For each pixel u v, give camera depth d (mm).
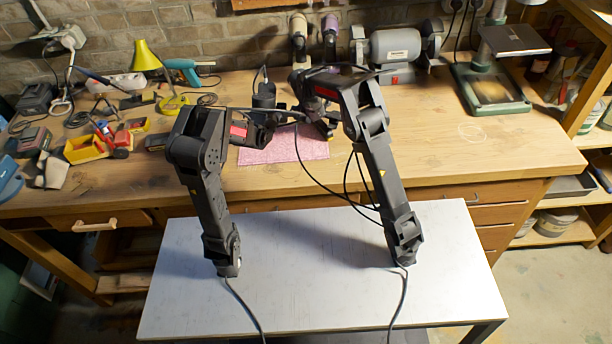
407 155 1086
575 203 1459
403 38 1204
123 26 1312
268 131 884
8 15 1259
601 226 1667
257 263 903
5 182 1103
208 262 915
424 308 798
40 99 1352
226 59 1437
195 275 894
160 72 1469
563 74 1204
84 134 1273
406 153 1091
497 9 1113
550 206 1466
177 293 866
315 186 1041
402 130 1159
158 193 1063
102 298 1712
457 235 910
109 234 1747
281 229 963
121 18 1288
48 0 1227
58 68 1433
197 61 1438
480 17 1342
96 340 1679
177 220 1009
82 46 1366
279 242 938
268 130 884
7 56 1381
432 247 894
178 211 1128
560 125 1164
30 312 1610
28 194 1102
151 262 1681
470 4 1249
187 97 1370
